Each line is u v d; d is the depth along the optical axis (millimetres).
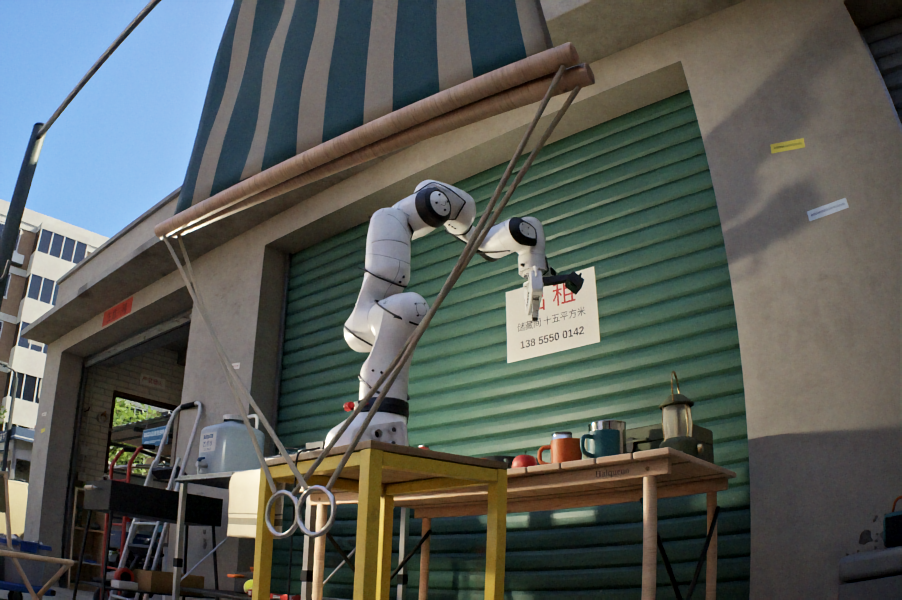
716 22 2150
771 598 1584
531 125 640
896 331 1487
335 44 894
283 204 3879
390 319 1604
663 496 1840
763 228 1898
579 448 1656
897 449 1411
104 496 3060
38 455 6152
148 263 4708
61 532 5878
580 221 2667
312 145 862
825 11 1789
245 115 1009
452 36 751
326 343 3656
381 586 1723
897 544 1155
